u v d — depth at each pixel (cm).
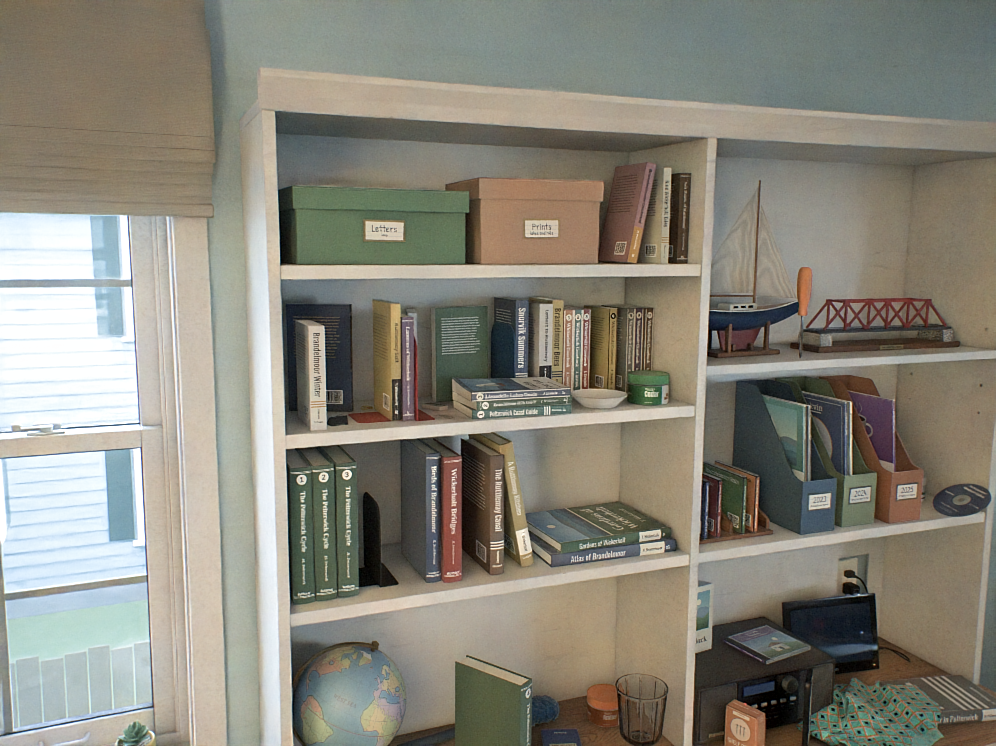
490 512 160.7
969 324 205.3
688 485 173.2
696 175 165.8
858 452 197.8
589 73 184.4
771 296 192.1
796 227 206.9
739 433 203.8
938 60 219.0
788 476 189.2
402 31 168.6
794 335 211.2
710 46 194.4
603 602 201.2
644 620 191.3
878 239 216.7
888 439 195.5
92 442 166.6
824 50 205.9
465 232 160.9
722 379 205.0
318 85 132.4
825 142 171.6
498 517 161.0
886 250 218.1
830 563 225.6
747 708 179.1
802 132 168.5
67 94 144.5
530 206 155.6
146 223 168.1
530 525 179.2
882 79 213.4
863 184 212.5
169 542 173.7
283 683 145.9
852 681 207.6
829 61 206.9
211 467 164.9
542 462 190.1
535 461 189.5
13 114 142.1
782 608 211.1
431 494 156.3
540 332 171.6
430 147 171.1
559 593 196.4
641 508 190.0
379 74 168.1
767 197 202.6
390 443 176.4
